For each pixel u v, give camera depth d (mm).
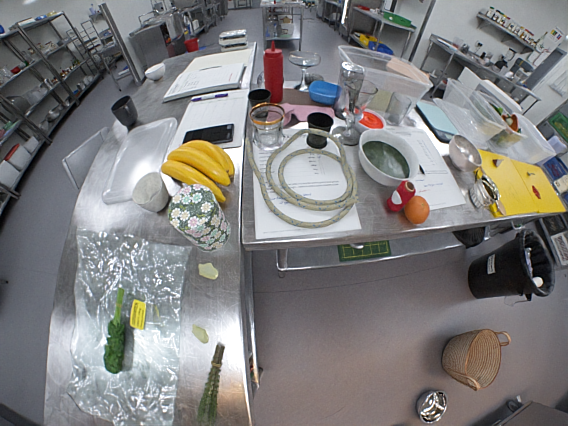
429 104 654
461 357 736
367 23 2691
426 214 372
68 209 1426
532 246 754
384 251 1001
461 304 1111
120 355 263
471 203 443
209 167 377
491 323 1004
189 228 284
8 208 1435
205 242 336
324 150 476
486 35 1421
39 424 521
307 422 831
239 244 392
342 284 1225
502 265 833
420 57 2141
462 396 783
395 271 1251
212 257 379
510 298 1071
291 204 427
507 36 1278
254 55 786
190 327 321
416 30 1800
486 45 1555
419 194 442
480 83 1117
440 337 1024
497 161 490
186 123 539
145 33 1702
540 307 980
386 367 976
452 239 1027
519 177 503
